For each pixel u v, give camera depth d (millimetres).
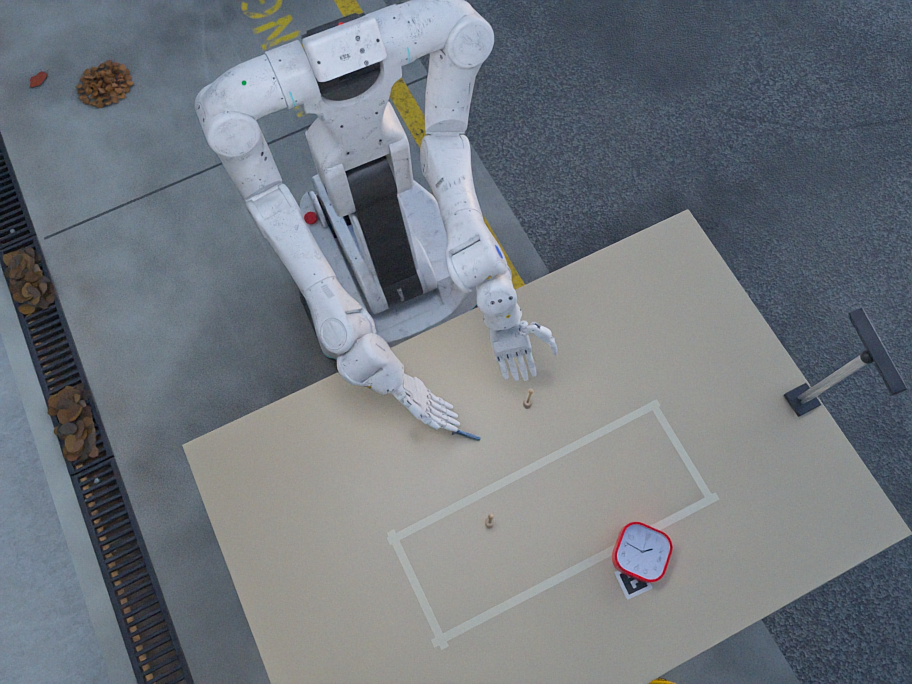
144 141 2837
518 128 2830
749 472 1658
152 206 2739
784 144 2787
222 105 1283
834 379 1547
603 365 1749
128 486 2388
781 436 1684
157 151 2820
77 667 2206
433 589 1584
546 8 3026
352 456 1684
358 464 1678
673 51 2942
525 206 2714
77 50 2991
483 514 1636
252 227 2702
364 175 1706
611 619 1558
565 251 2649
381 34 1303
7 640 2235
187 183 2770
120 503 2367
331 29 1238
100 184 2775
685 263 1835
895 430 2410
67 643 2229
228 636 2229
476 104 2871
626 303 1801
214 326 2572
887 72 2891
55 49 2994
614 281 1822
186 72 2945
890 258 2620
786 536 1609
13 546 2329
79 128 2862
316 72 1246
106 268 2655
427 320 2219
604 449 1681
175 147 2825
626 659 1531
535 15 3014
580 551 1605
